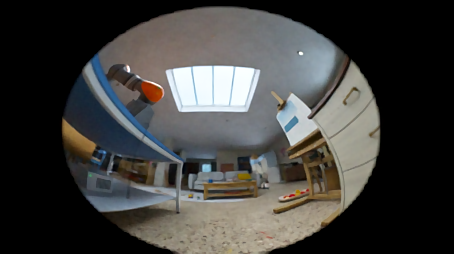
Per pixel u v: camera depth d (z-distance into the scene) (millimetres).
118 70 277
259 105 2348
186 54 1104
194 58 1207
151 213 389
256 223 351
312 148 556
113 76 284
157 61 1117
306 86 1593
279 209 477
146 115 428
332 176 483
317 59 807
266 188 2207
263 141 4428
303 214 272
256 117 2803
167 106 2289
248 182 1510
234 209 768
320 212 180
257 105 2351
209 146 4814
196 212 645
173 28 490
